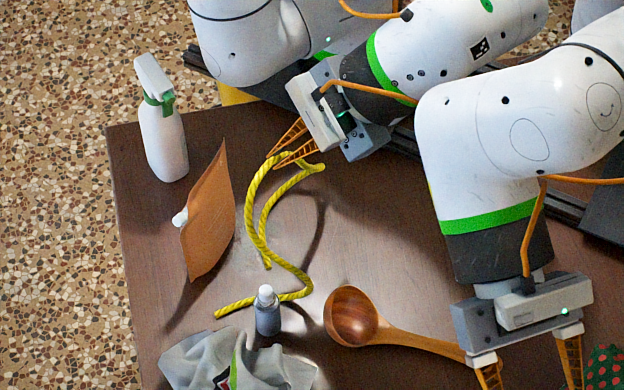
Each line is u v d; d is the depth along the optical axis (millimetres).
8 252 2759
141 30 3069
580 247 1894
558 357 1803
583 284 1193
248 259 1890
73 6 3111
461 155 1212
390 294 1858
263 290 1742
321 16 1791
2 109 2955
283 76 2016
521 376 1789
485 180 1220
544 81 1120
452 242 1257
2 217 2805
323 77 1558
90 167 2869
